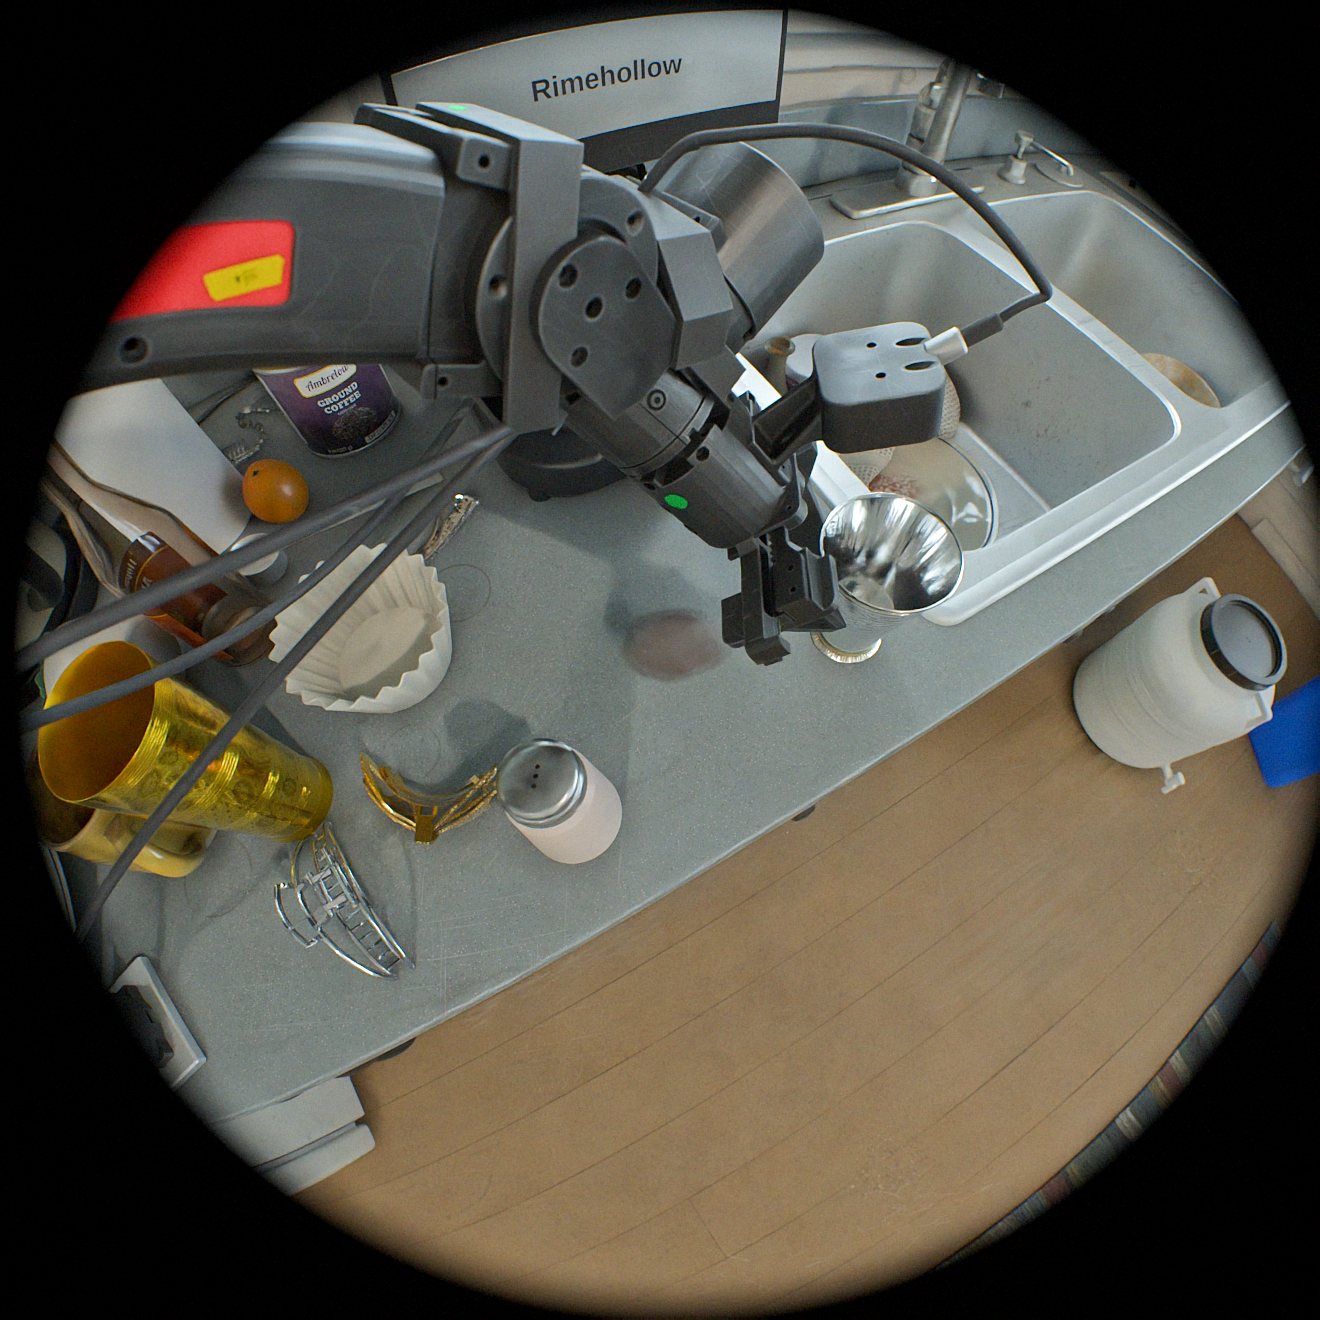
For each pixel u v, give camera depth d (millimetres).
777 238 186
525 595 415
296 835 338
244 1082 282
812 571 255
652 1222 926
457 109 126
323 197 92
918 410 206
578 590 417
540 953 318
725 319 179
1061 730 1318
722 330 182
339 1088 943
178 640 402
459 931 322
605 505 449
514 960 316
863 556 365
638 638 400
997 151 732
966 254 624
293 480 418
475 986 310
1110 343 541
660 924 1153
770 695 382
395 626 402
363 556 371
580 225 134
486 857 340
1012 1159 950
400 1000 306
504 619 407
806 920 1155
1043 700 1350
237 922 321
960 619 403
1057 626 404
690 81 239
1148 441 536
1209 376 728
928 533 330
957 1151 965
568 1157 975
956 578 306
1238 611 1004
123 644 225
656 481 237
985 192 674
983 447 734
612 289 144
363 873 335
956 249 632
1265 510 1507
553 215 123
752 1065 1044
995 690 1362
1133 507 446
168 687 223
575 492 438
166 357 92
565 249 128
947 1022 1068
